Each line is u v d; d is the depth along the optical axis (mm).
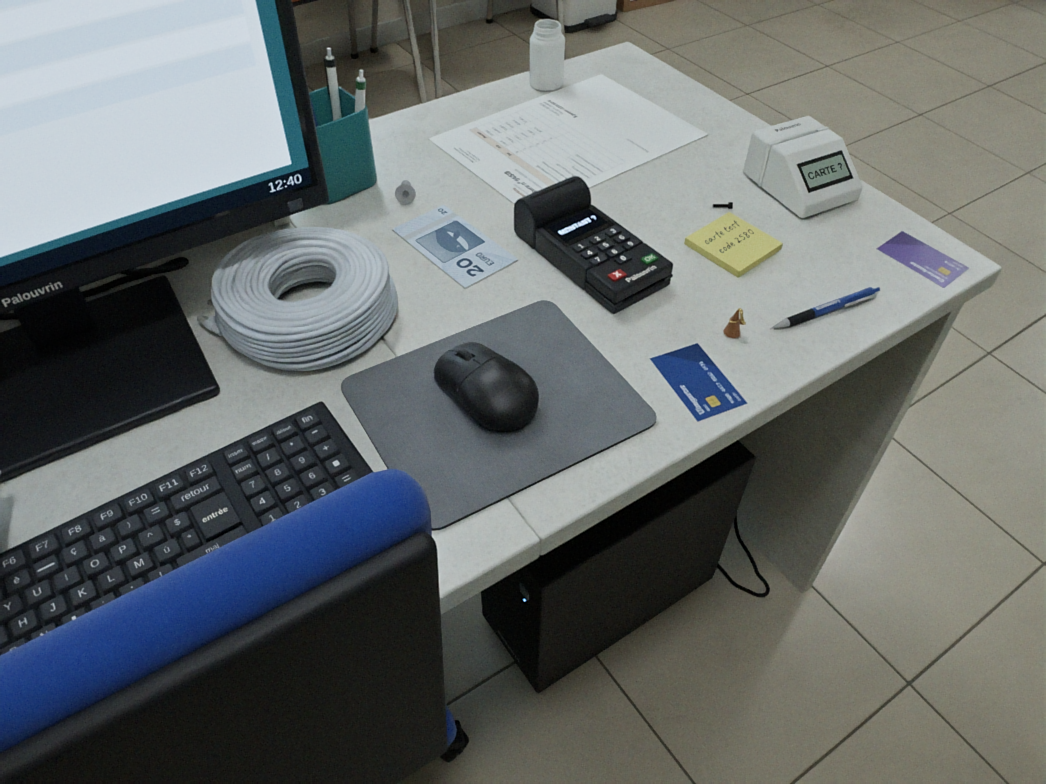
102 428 687
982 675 1306
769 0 3189
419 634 435
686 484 1131
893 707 1272
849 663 1324
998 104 2633
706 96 1113
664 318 802
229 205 704
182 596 336
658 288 825
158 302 798
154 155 639
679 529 1168
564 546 1063
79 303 746
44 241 634
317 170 730
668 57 2822
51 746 305
